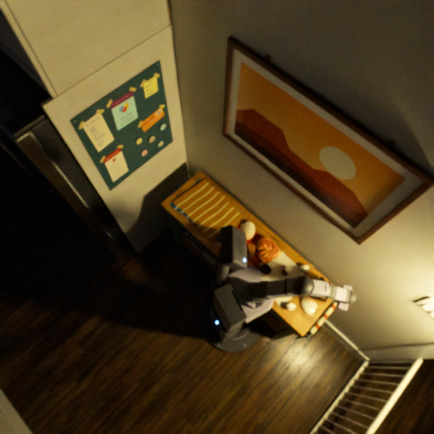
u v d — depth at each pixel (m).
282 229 2.040
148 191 2.277
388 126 0.989
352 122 1.060
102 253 2.888
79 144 1.485
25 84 1.359
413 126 0.927
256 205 2.076
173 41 1.490
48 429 2.333
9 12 0.919
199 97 1.678
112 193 1.958
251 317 1.744
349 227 1.485
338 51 0.938
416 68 0.811
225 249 1.210
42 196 3.091
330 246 1.751
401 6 0.739
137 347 2.588
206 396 2.463
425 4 0.701
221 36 1.249
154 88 1.602
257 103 1.357
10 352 2.534
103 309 2.696
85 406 2.404
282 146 1.437
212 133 1.845
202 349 2.599
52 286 2.756
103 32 1.194
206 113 1.740
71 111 1.326
